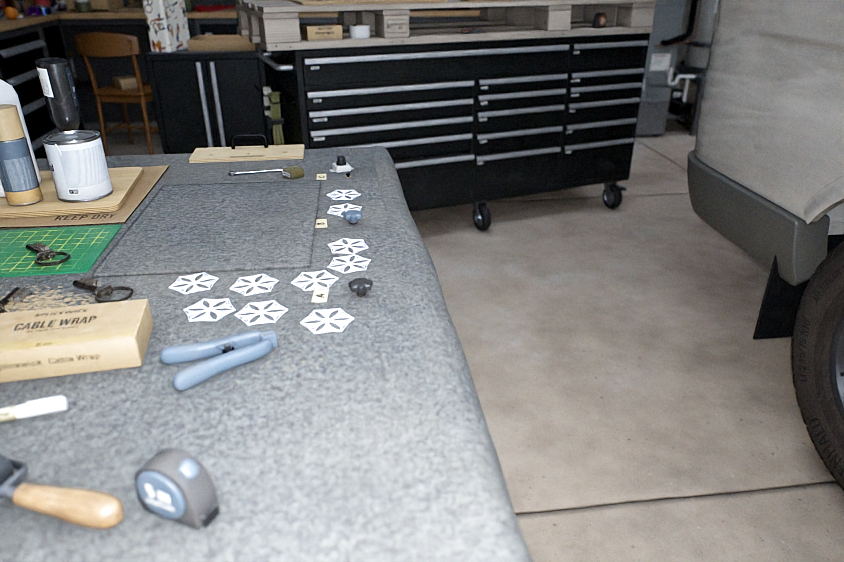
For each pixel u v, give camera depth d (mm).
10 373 825
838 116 1635
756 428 1986
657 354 2355
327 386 825
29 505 622
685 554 1565
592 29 3140
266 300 1031
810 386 1817
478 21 3517
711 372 2254
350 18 3242
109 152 4756
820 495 1738
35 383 828
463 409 784
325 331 946
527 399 2112
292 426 754
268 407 786
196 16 4386
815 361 1797
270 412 777
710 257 3121
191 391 814
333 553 594
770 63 1888
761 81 1932
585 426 1991
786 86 1827
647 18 3239
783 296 2007
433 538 610
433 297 1050
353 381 835
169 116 3422
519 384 2186
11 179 1338
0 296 1040
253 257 1166
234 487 667
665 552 1570
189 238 1242
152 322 953
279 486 669
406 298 1039
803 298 1829
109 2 4446
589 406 2080
